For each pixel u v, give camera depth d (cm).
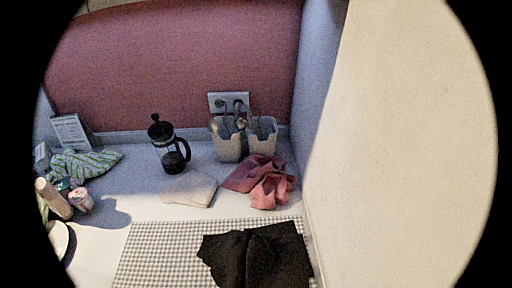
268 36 63.5
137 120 80.5
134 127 82.7
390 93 23.6
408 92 20.6
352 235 34.7
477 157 13.1
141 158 80.5
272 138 70.8
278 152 84.5
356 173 33.0
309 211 62.2
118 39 59.0
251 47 65.5
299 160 72.6
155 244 55.3
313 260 53.5
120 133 82.9
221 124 78.8
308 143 60.3
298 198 68.1
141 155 81.8
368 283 29.0
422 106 18.8
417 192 19.9
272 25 61.3
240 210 64.5
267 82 74.3
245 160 76.6
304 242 56.9
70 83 66.0
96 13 52.3
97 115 76.8
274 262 52.5
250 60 68.4
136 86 70.7
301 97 66.2
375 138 27.4
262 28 61.7
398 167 22.9
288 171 76.8
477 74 12.3
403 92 21.4
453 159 15.5
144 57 64.1
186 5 55.3
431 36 16.5
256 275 47.9
